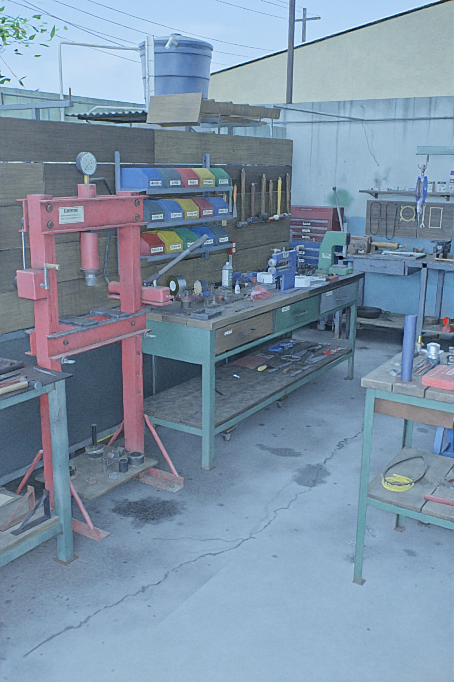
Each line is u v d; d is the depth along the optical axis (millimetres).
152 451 4104
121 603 2680
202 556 3008
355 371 5750
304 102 7166
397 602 2704
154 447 4162
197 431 3837
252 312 3939
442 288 6704
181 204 4191
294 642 2471
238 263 5014
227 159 4690
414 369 2725
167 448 4149
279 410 4814
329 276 5097
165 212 3888
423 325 6472
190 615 2613
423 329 6312
